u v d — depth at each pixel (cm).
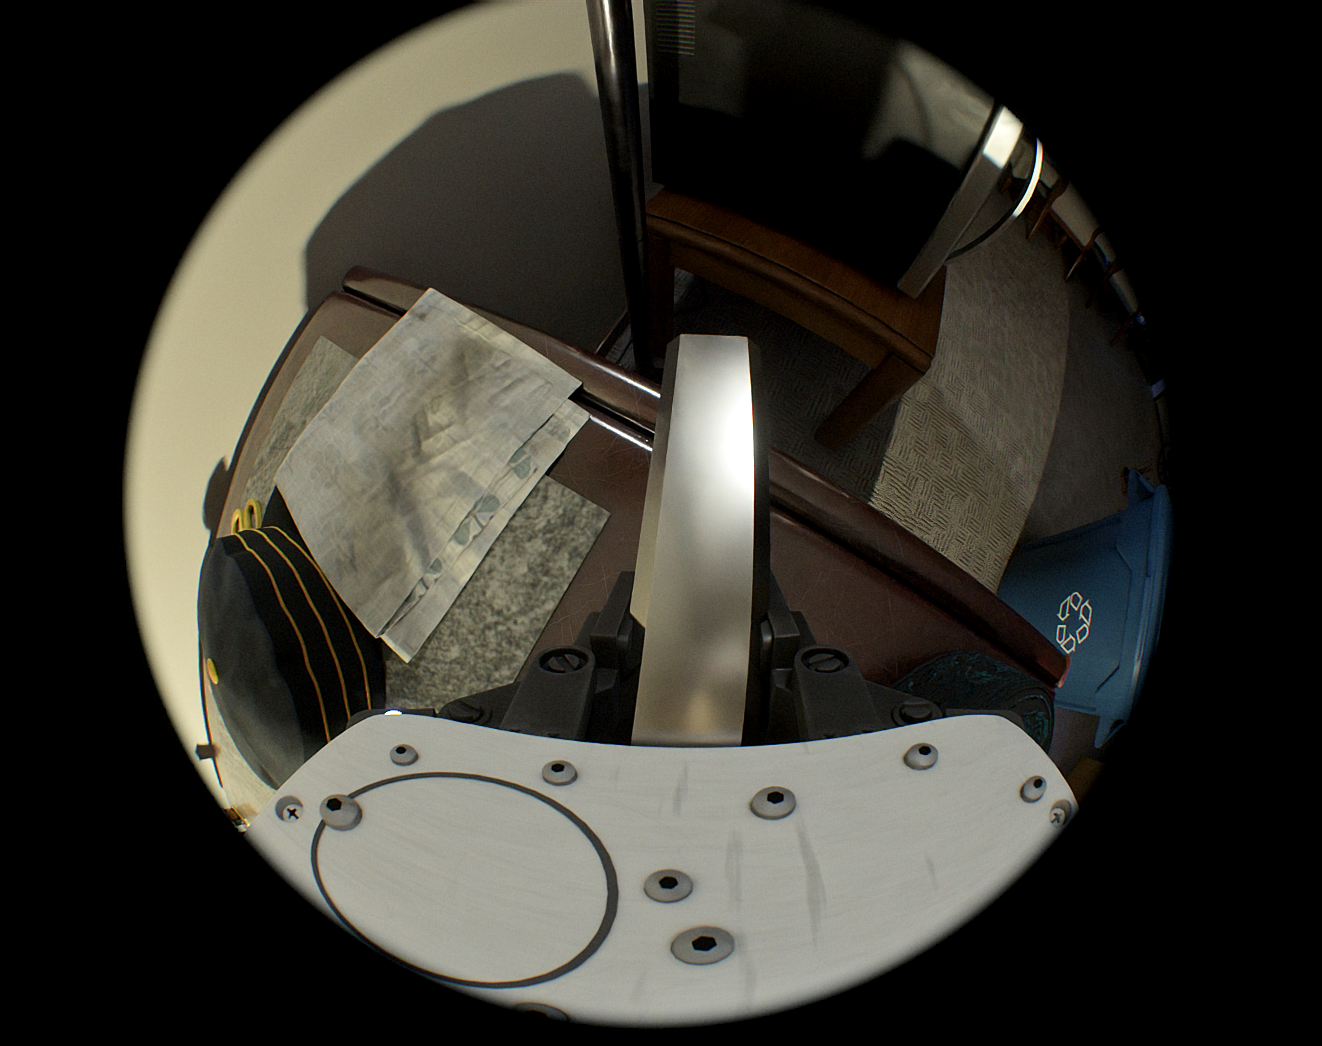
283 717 11.7
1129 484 41.0
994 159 18.6
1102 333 111.7
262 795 16.4
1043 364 104.9
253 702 10.9
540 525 21.3
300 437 21.0
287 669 13.2
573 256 67.8
